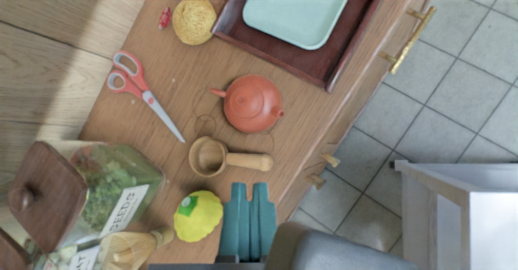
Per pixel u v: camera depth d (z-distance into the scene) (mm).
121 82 518
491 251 330
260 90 368
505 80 979
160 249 484
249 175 433
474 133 1008
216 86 454
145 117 498
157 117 490
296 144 410
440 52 1047
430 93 1056
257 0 416
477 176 819
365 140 1130
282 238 61
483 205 334
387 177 1101
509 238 324
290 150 413
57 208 344
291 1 405
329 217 1170
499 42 986
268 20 415
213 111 455
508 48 977
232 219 175
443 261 757
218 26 428
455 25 1032
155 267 133
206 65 460
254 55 419
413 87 1076
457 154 1024
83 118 538
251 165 407
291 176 412
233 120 386
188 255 466
